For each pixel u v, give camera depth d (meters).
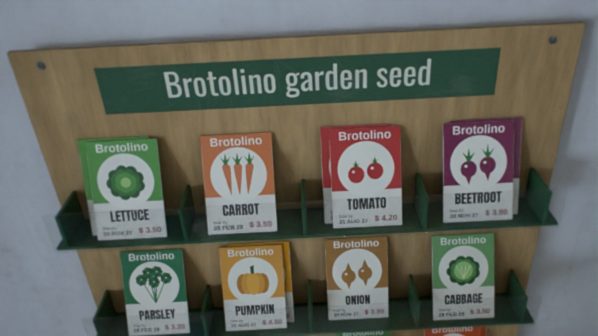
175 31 0.523
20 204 0.624
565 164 0.615
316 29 0.526
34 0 0.504
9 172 0.601
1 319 0.720
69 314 0.718
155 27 0.520
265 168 0.560
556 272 0.702
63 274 0.681
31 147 0.585
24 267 0.674
